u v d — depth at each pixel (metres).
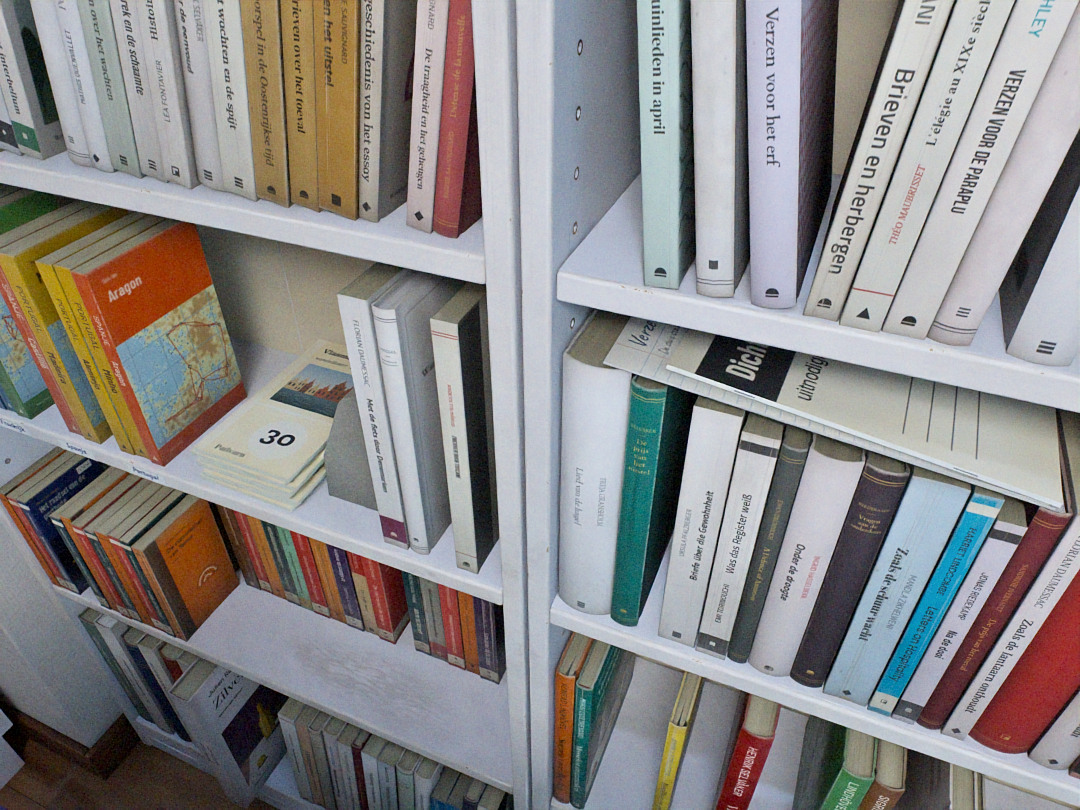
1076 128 0.287
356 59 0.397
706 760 0.833
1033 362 0.341
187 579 0.927
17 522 0.944
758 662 0.540
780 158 0.333
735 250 0.376
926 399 0.430
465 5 0.358
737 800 0.656
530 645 0.625
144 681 1.126
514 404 0.473
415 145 0.415
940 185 0.318
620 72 0.435
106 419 0.708
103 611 0.999
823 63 0.384
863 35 0.468
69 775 1.248
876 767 0.577
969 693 0.474
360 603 0.928
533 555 0.553
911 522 0.419
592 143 0.419
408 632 0.964
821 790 0.640
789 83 0.315
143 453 0.720
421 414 0.555
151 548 0.858
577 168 0.406
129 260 0.624
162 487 0.918
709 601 0.520
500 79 0.354
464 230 0.446
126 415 0.691
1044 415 0.428
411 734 0.857
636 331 0.464
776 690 0.535
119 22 0.447
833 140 0.510
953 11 0.279
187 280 0.686
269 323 0.850
